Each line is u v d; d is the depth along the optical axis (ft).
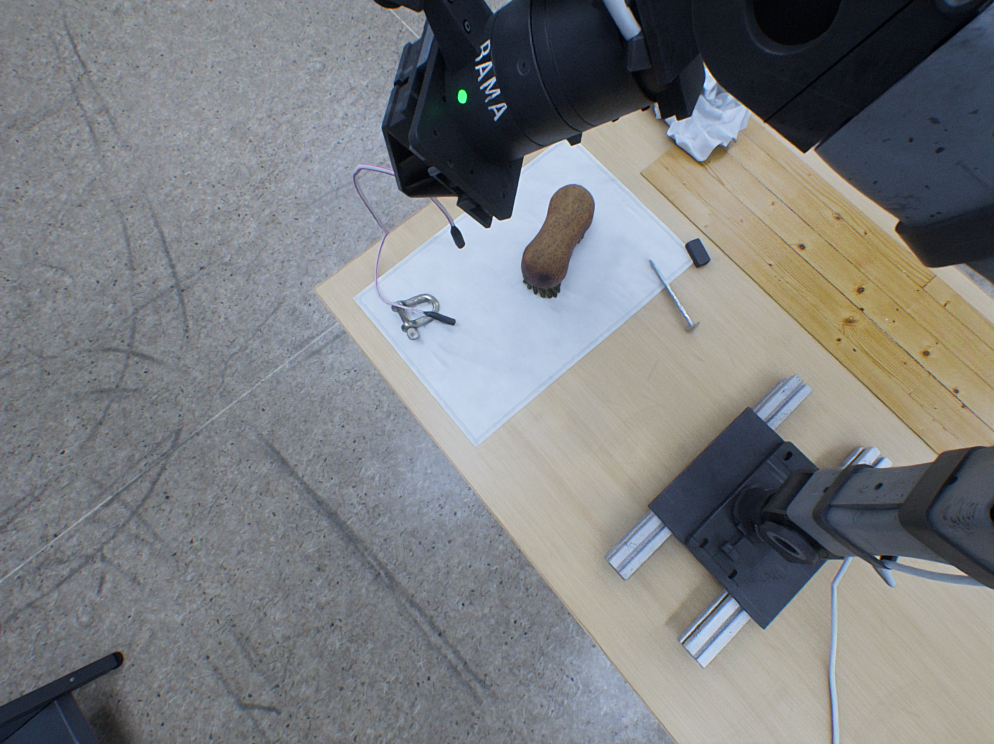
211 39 5.546
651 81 0.554
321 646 4.011
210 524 4.265
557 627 4.004
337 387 4.534
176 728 3.893
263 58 5.464
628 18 0.468
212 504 4.306
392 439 4.406
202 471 4.377
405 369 1.992
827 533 1.128
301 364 4.596
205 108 5.320
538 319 2.027
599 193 2.162
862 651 1.708
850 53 0.354
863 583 1.760
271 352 4.631
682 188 2.154
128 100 5.370
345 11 5.597
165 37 5.568
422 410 1.950
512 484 1.872
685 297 2.038
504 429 1.924
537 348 1.997
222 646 4.029
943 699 1.667
